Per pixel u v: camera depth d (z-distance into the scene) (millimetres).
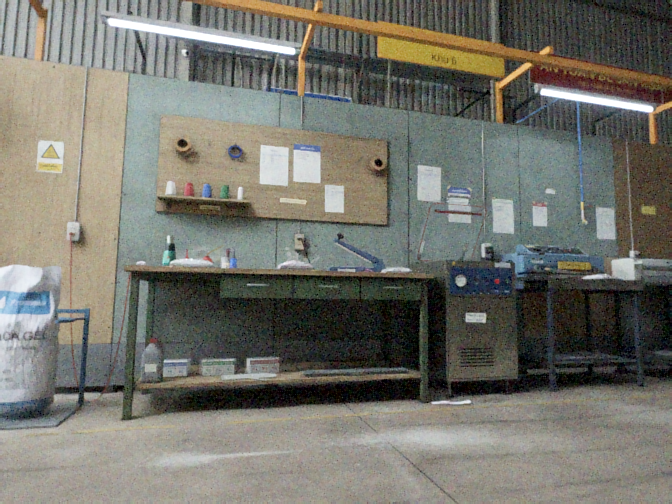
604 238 4000
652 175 4232
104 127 2952
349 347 3263
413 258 3471
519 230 3763
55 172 2845
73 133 2898
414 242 3487
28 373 2178
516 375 2918
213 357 2999
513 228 3747
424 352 2694
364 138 3441
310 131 3327
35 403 2188
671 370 3958
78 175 2873
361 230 3376
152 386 2287
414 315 3274
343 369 2706
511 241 3731
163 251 2978
